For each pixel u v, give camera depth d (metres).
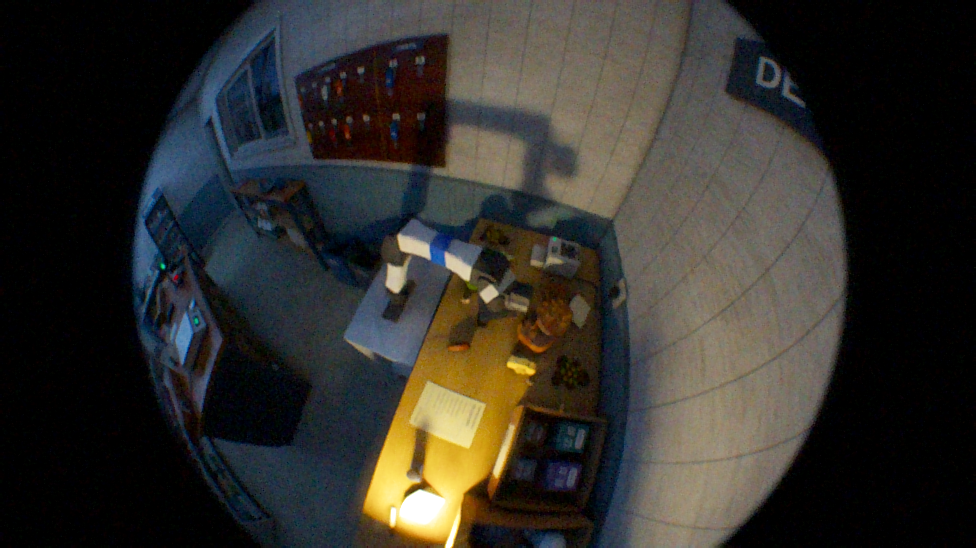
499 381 0.625
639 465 0.279
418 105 0.703
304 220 1.468
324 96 0.636
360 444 0.996
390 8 0.347
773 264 0.132
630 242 0.704
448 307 0.763
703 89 0.244
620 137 0.626
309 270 1.761
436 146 0.846
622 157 0.683
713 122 0.251
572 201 0.912
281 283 1.615
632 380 0.470
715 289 0.275
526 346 0.656
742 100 0.124
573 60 0.466
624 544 0.125
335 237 1.588
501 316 0.596
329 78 0.584
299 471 0.689
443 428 0.518
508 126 0.732
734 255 0.232
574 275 0.883
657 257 0.517
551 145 0.747
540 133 0.721
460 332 0.711
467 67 0.569
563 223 1.019
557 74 0.525
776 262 0.125
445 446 0.486
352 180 1.125
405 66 0.565
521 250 0.962
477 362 0.656
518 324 0.749
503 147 0.808
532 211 1.018
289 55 0.412
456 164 0.921
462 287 0.818
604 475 0.364
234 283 1.460
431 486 0.401
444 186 1.033
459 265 0.443
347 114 0.754
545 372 0.652
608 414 0.506
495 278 0.426
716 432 0.149
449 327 0.718
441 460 0.458
